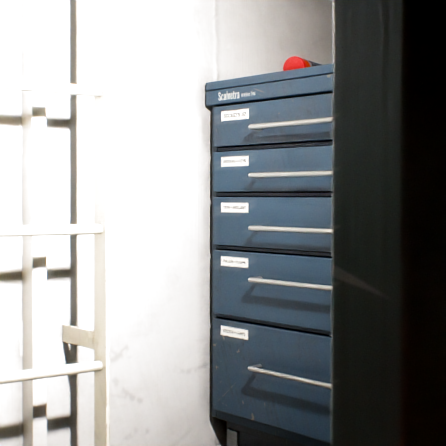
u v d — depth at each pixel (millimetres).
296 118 2077
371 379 445
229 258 2267
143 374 2240
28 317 2010
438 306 443
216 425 2388
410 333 431
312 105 2037
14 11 2007
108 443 1958
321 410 2028
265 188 2161
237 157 2238
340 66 458
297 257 2081
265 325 2401
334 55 461
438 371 444
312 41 2577
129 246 2207
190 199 2319
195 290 2335
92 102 2135
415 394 434
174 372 2299
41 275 2006
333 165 463
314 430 2046
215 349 2316
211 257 2366
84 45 2118
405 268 429
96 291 1977
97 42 1960
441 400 446
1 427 2008
